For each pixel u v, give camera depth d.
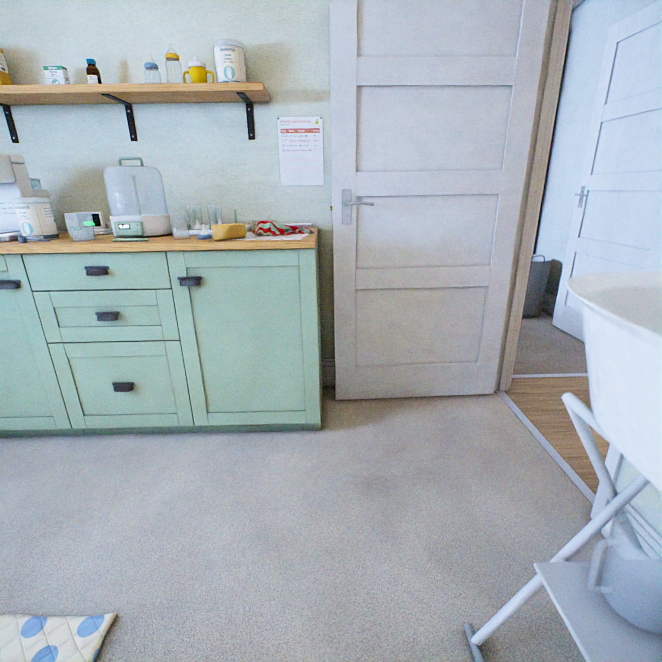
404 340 2.003
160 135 1.803
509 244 1.845
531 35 1.556
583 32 2.960
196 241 1.477
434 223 1.806
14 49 1.676
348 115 1.619
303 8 1.647
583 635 0.699
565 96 3.197
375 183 1.718
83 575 1.159
